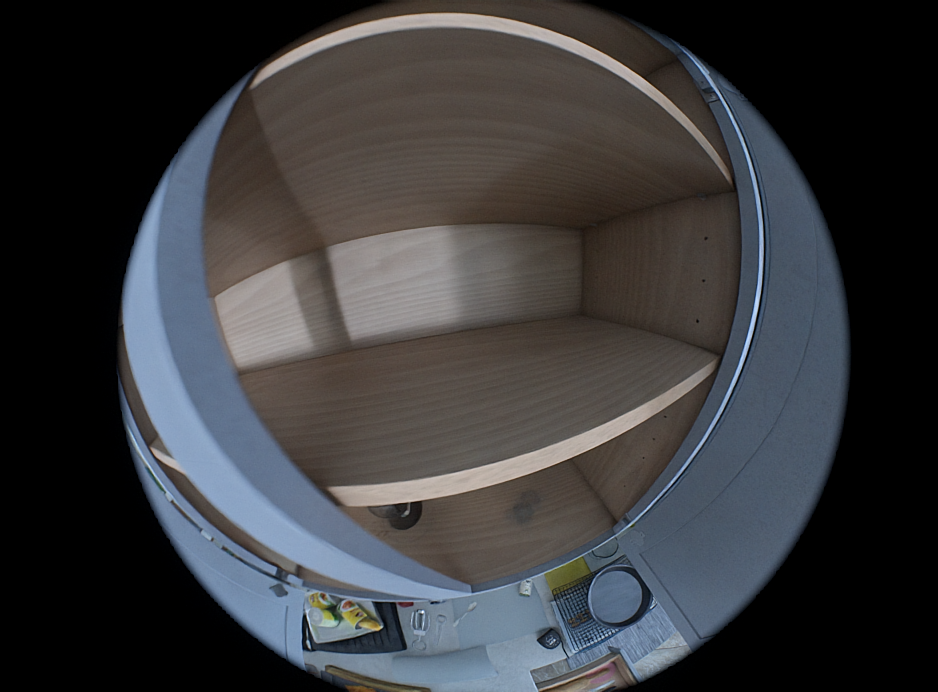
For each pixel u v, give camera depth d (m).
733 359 0.099
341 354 0.265
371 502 0.067
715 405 0.119
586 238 0.295
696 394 0.155
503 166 0.116
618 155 0.084
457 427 0.096
